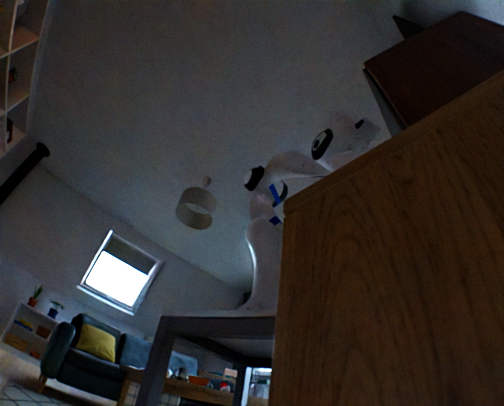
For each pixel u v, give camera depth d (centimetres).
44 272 326.9
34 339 280.0
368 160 22.7
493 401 7.0
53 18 159.1
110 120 239.0
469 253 11.7
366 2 131.1
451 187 14.6
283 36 164.3
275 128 224.1
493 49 20.9
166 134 245.1
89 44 178.7
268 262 78.3
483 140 13.9
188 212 269.7
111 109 228.8
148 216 356.9
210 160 263.1
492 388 7.3
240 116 220.1
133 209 350.1
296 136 226.8
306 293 19.9
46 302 317.9
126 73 198.8
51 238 328.5
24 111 178.7
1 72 119.3
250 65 184.4
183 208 264.7
